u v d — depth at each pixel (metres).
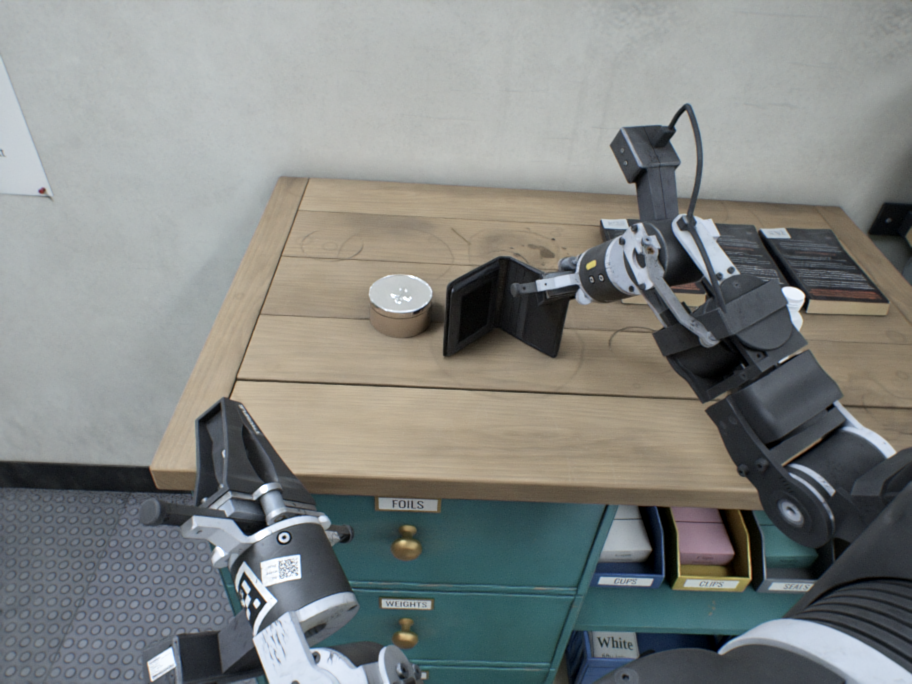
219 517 0.348
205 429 0.424
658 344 0.544
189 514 0.329
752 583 1.006
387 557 0.765
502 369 0.748
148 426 1.473
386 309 0.754
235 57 0.949
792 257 0.925
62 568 1.465
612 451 0.666
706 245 0.508
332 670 0.317
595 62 0.953
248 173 1.068
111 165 1.059
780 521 0.494
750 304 0.481
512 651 0.926
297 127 1.017
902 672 0.170
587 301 0.624
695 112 1.001
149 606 1.412
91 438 1.501
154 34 0.928
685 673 0.176
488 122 1.012
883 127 1.016
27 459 1.551
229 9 0.907
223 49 0.942
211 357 0.735
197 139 1.030
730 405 0.486
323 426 0.668
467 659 0.944
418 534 0.733
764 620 0.962
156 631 1.372
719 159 1.051
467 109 0.998
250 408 0.681
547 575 0.791
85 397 1.412
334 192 1.035
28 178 1.073
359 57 0.949
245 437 0.423
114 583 1.446
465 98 0.987
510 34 0.928
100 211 1.115
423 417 0.686
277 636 0.328
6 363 1.347
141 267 1.190
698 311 0.516
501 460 0.649
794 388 0.480
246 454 0.423
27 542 1.507
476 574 0.790
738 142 1.032
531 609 0.846
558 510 0.703
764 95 0.984
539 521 0.716
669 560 1.003
